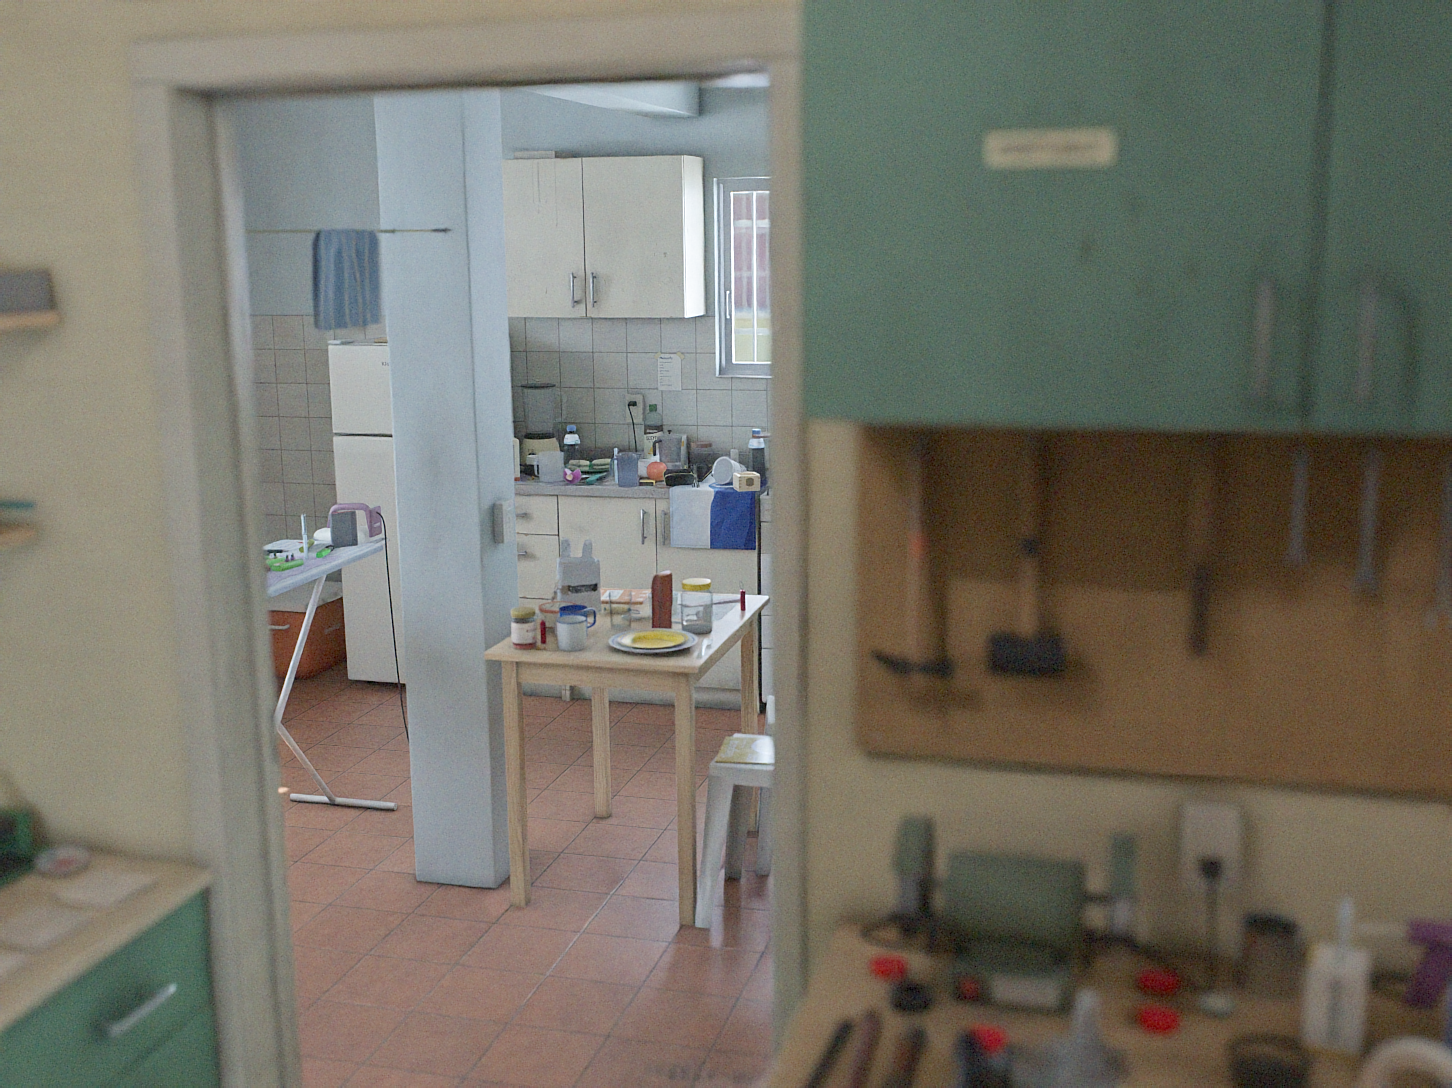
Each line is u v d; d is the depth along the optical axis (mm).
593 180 6046
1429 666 1908
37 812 2538
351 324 3543
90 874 2429
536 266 6174
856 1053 1808
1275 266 1618
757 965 3952
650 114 6029
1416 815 1968
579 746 5657
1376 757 1946
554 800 5121
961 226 1693
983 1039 1833
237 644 2440
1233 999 1952
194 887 2403
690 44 2010
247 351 2435
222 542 2389
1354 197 1586
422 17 2110
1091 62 1627
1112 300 1667
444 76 2118
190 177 2273
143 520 2379
